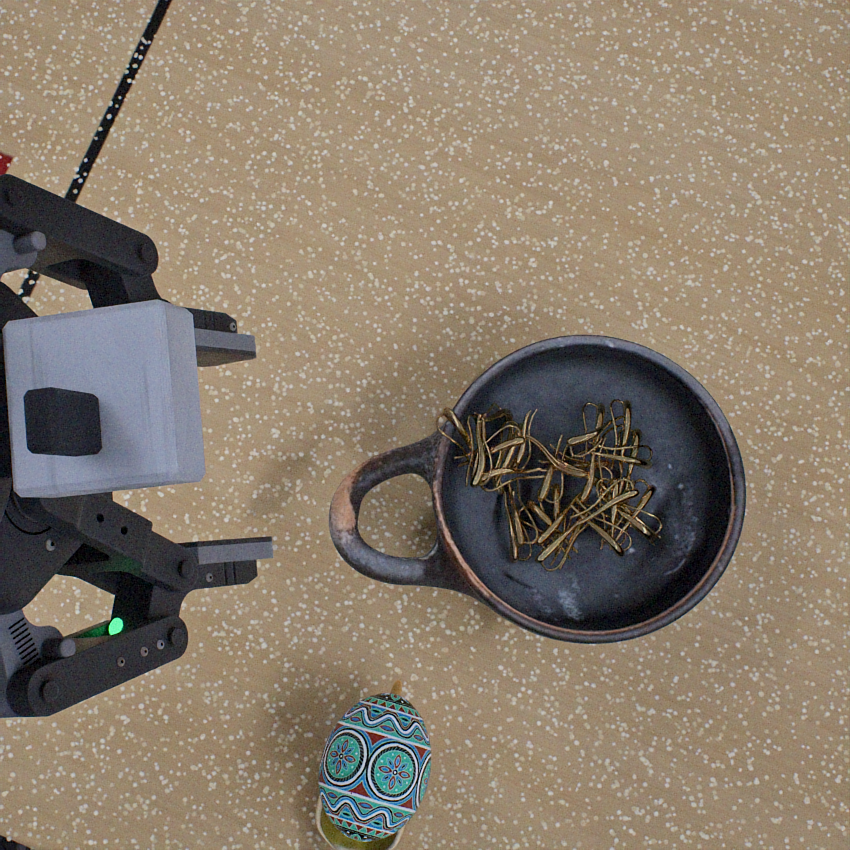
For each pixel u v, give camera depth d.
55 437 0.267
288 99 0.649
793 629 0.610
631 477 0.607
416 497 0.618
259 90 0.650
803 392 0.628
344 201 0.641
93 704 0.602
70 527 0.360
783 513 0.619
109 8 0.655
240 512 0.616
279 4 0.657
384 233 0.639
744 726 0.603
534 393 0.608
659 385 0.599
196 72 0.651
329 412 0.624
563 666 0.607
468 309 0.633
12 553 0.351
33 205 0.371
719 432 0.582
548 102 0.650
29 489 0.288
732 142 0.648
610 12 0.658
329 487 0.619
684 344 0.631
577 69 0.653
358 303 0.633
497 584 0.589
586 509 0.591
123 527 0.377
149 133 0.646
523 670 0.606
